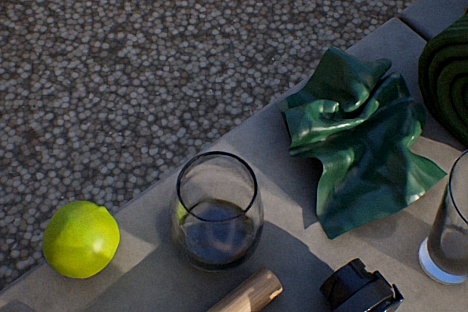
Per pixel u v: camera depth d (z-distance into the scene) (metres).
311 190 0.665
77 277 0.585
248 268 0.623
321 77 0.711
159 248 0.630
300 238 0.639
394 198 0.641
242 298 0.576
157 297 0.607
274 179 0.670
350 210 0.638
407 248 0.637
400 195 0.639
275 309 0.604
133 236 0.636
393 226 0.648
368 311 0.554
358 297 0.546
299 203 0.658
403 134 0.657
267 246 0.634
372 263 0.628
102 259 0.579
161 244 0.632
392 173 0.646
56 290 0.608
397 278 0.622
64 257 0.569
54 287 0.609
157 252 0.628
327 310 0.605
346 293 0.564
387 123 0.689
